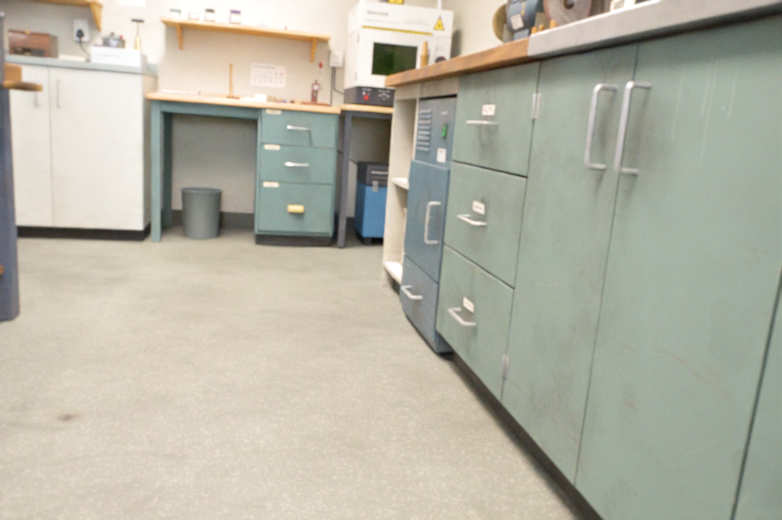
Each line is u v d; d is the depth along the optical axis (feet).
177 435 4.703
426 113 7.281
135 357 6.108
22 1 11.858
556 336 4.019
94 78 10.549
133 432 4.698
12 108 10.393
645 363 3.126
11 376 5.485
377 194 12.405
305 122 11.409
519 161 4.637
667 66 3.023
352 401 5.504
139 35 12.388
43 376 5.534
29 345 6.206
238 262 10.363
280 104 11.215
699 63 2.808
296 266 10.392
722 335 2.629
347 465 4.469
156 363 6.002
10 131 6.609
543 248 4.227
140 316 7.317
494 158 5.108
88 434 4.621
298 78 13.175
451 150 6.351
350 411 5.310
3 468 4.118
